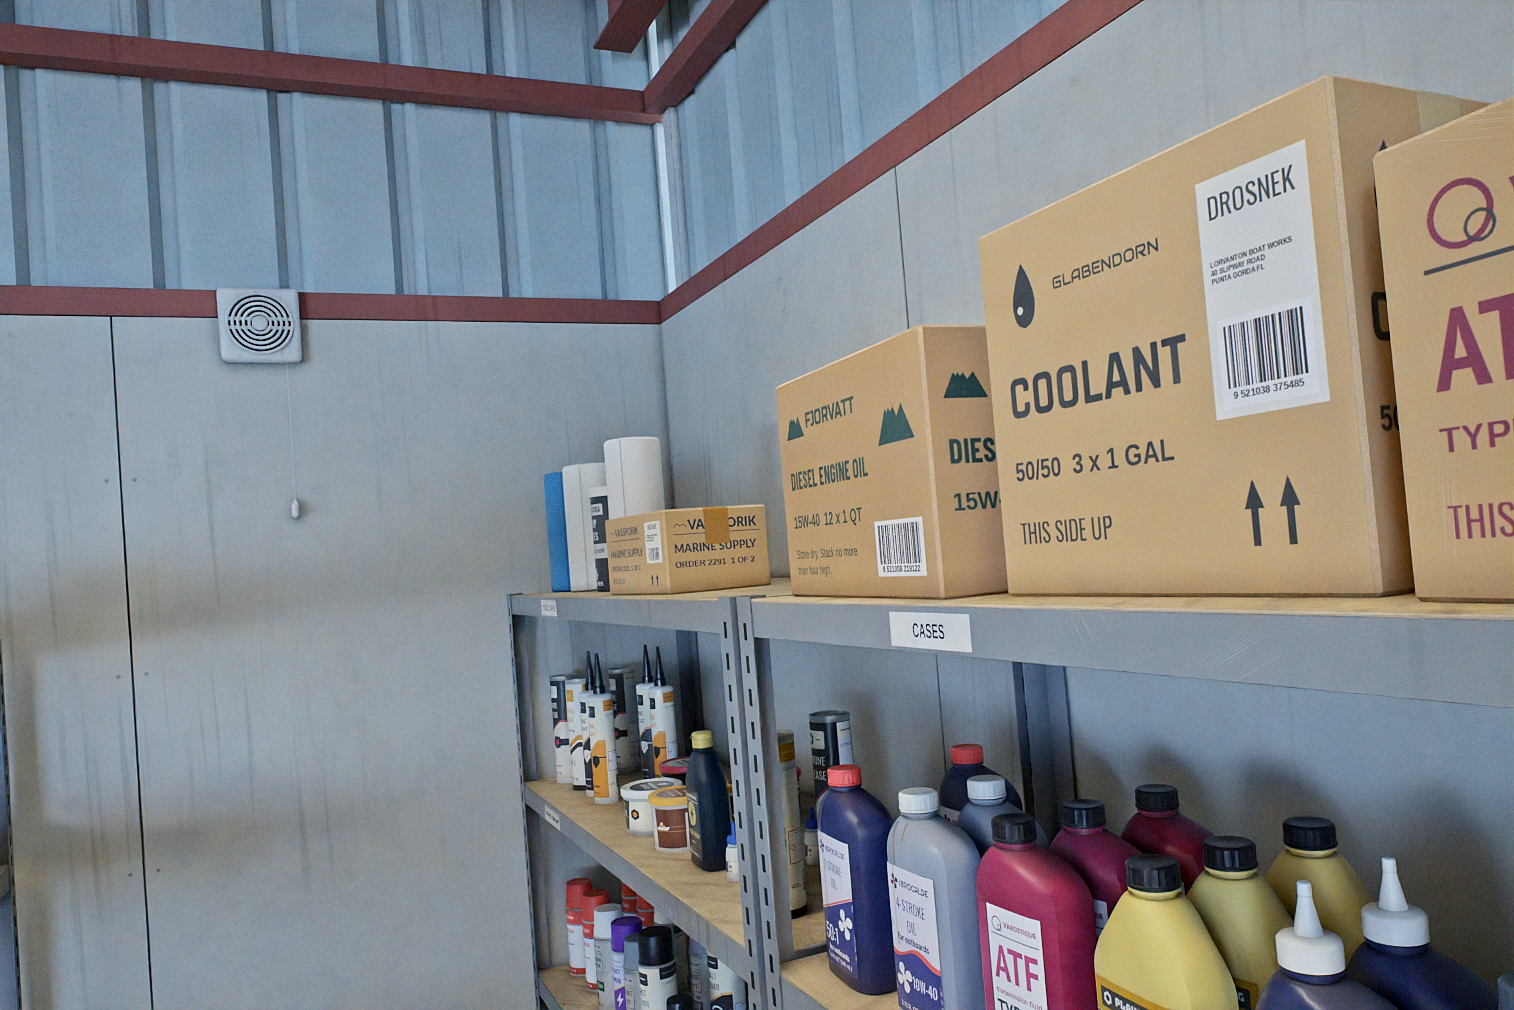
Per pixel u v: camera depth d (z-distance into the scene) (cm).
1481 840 94.6
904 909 106.8
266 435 236.2
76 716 218.8
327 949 234.8
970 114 154.7
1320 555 66.4
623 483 197.6
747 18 231.9
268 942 230.3
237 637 231.5
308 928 233.6
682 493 267.1
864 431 107.4
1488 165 53.6
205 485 230.8
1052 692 144.5
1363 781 104.5
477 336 256.0
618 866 180.4
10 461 217.0
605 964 220.6
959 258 158.5
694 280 253.0
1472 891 95.6
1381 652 54.6
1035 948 89.9
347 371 243.8
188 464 229.7
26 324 219.5
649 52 284.3
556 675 248.4
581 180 276.2
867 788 192.1
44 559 218.3
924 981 104.3
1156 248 76.5
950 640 88.3
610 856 184.4
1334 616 56.9
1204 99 116.9
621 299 280.6
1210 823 122.0
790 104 223.3
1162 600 74.7
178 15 240.8
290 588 236.3
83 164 231.6
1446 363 56.2
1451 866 97.2
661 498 200.7
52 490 219.6
